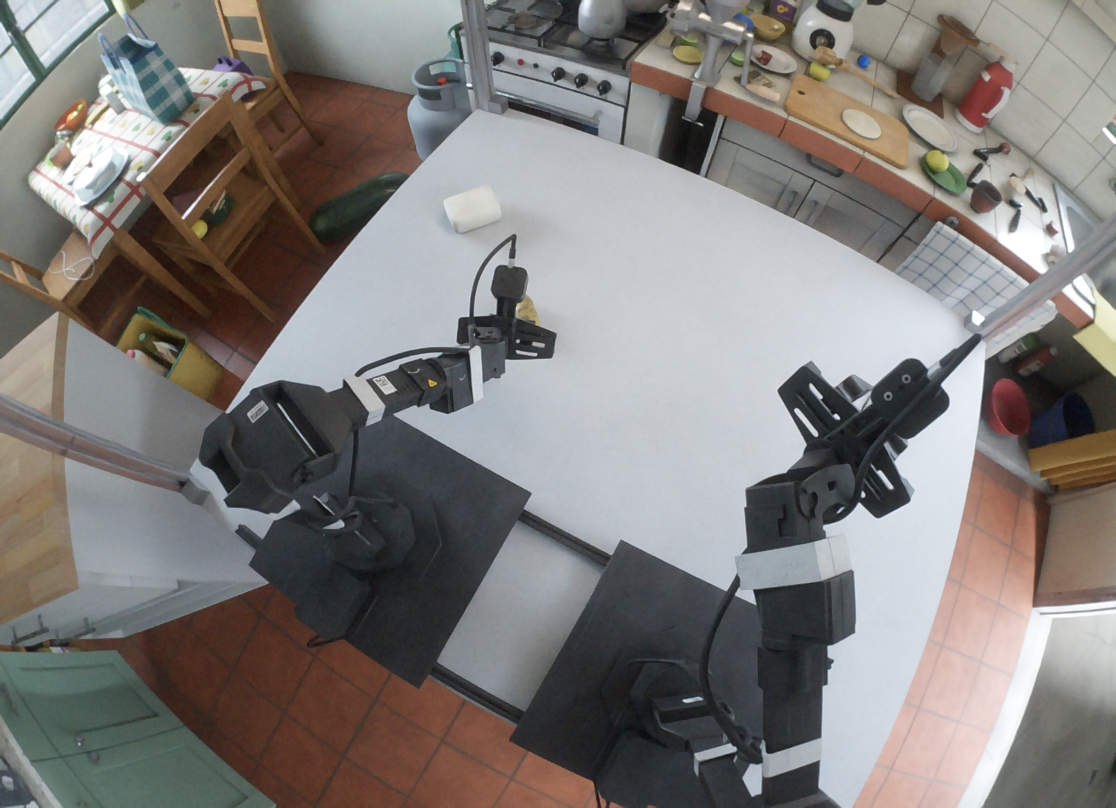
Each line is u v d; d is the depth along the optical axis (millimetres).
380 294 955
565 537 777
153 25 1464
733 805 374
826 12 911
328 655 1368
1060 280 666
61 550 591
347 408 437
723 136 1182
